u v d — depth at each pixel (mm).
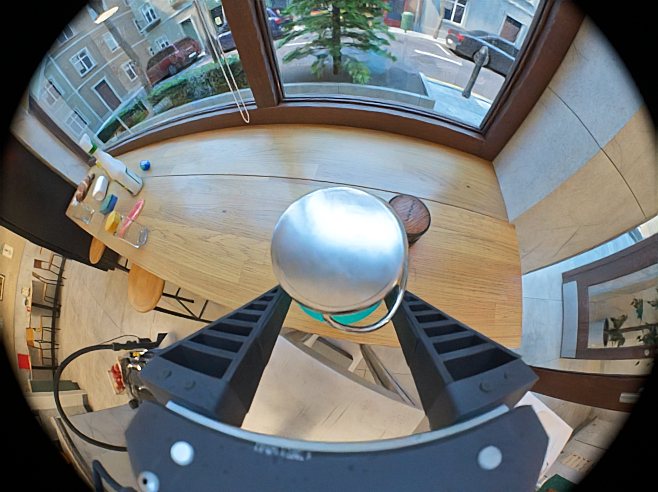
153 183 400
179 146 450
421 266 283
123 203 391
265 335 79
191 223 334
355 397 229
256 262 298
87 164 609
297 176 356
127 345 605
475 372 56
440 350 65
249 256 302
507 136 278
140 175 429
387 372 432
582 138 91
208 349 58
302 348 272
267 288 282
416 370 66
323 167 361
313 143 390
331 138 393
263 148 395
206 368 59
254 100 395
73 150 421
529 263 447
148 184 402
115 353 884
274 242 74
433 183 339
